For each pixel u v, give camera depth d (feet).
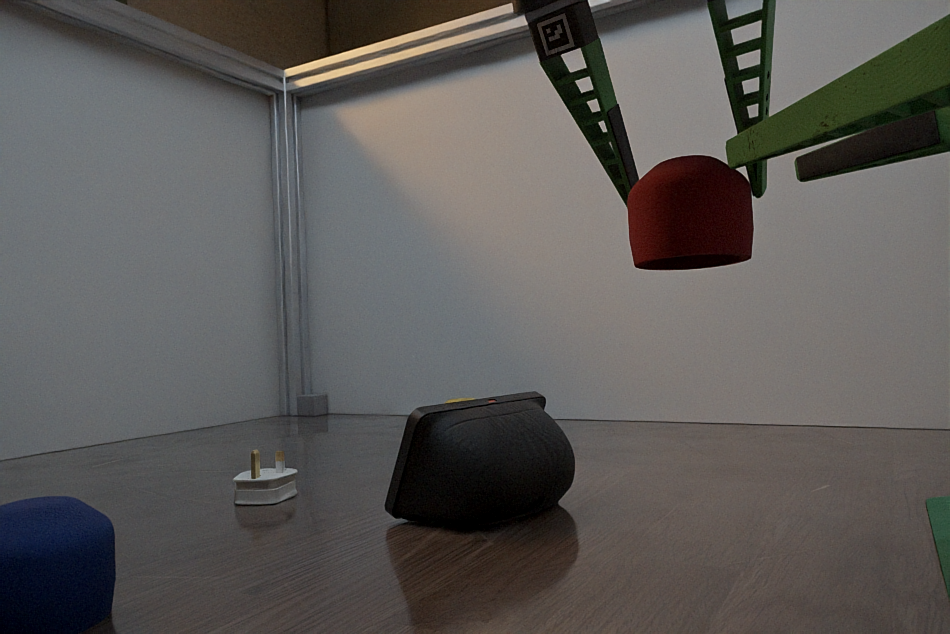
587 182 3.455
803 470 2.091
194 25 6.087
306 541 1.557
